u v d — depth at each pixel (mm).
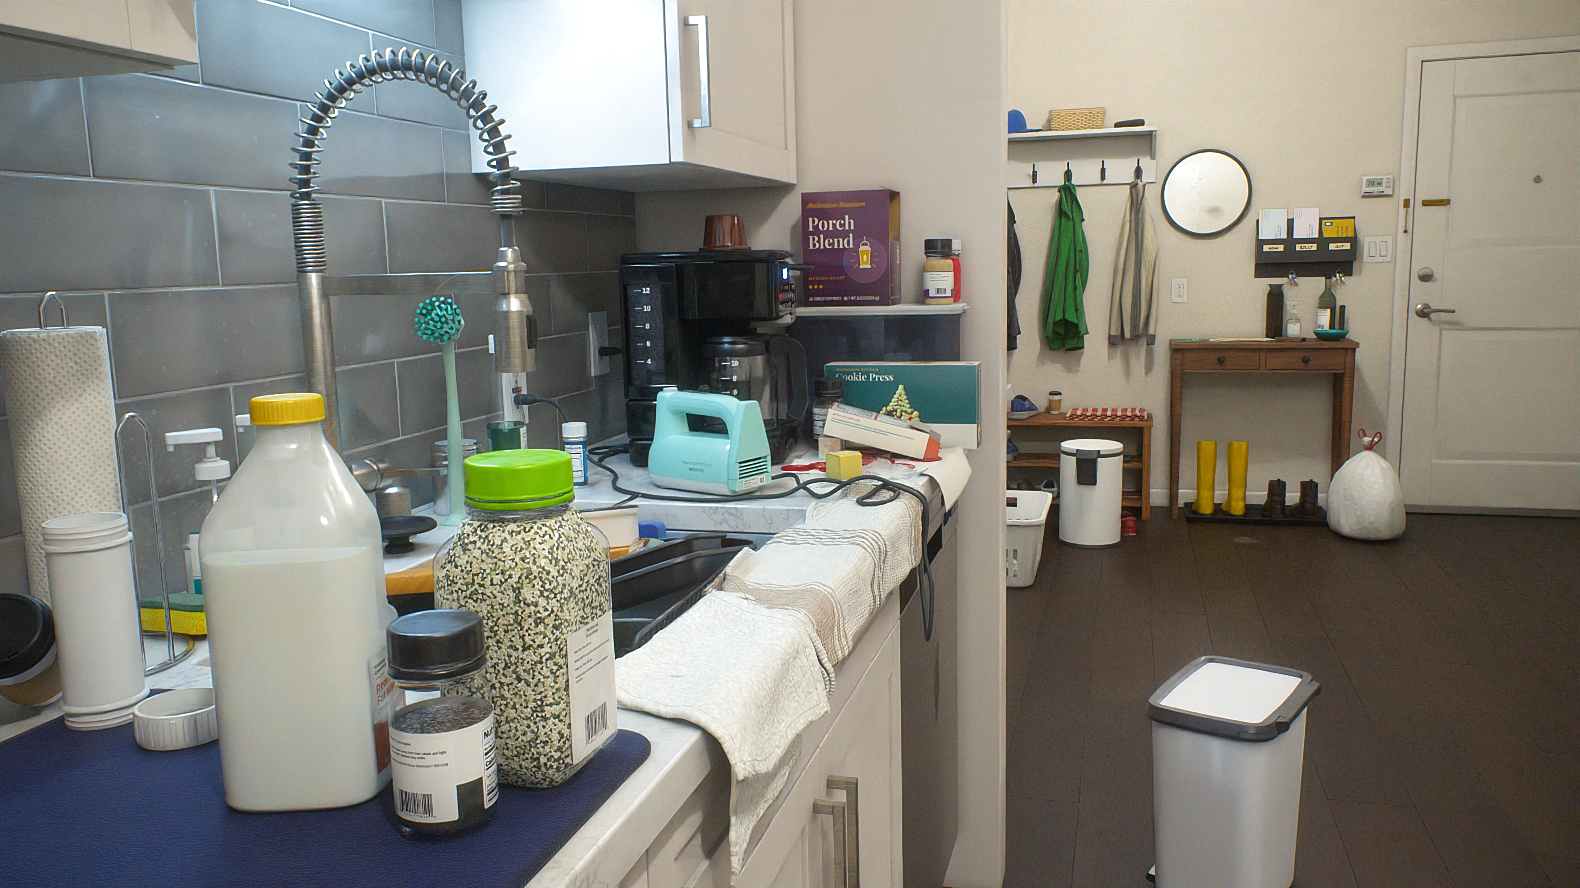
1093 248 5795
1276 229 5545
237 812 732
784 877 1156
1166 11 5545
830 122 2219
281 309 1375
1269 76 5470
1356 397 5577
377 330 1551
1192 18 5520
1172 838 2227
